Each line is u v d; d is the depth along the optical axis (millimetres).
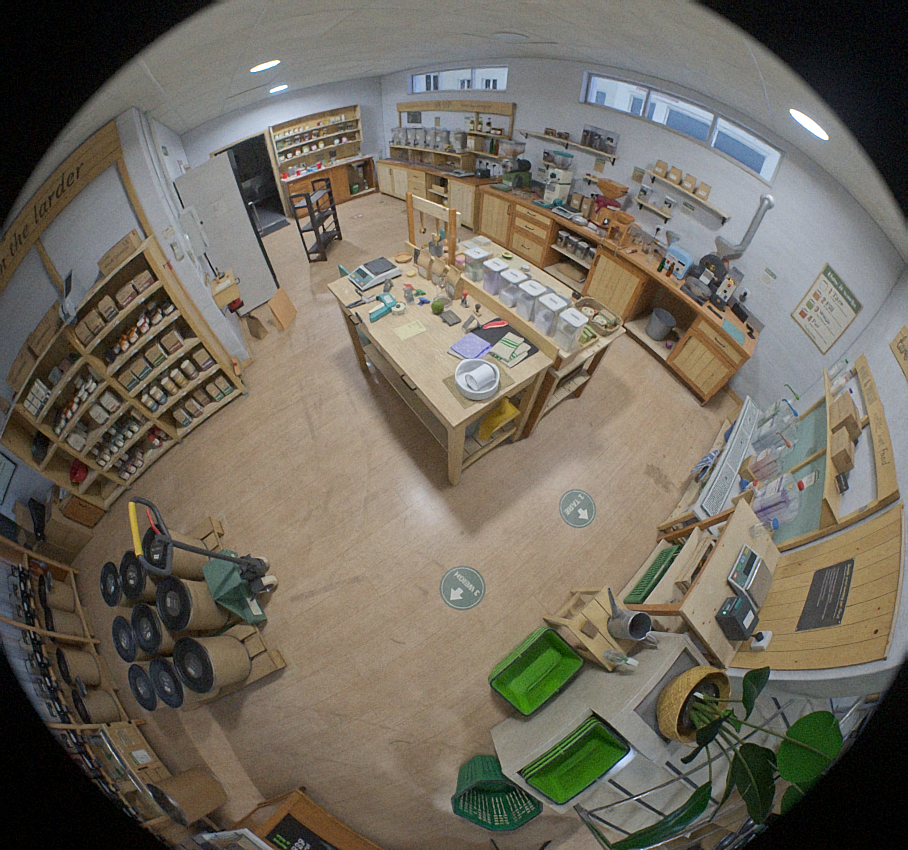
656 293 2735
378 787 1007
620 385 2508
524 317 1536
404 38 940
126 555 1116
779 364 1821
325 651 1490
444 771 1111
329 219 4275
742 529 1034
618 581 1728
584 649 1522
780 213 998
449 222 1459
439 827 821
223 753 909
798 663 364
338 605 1643
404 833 765
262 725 1143
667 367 2634
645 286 2321
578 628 1220
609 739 880
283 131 2972
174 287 1360
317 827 577
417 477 2070
